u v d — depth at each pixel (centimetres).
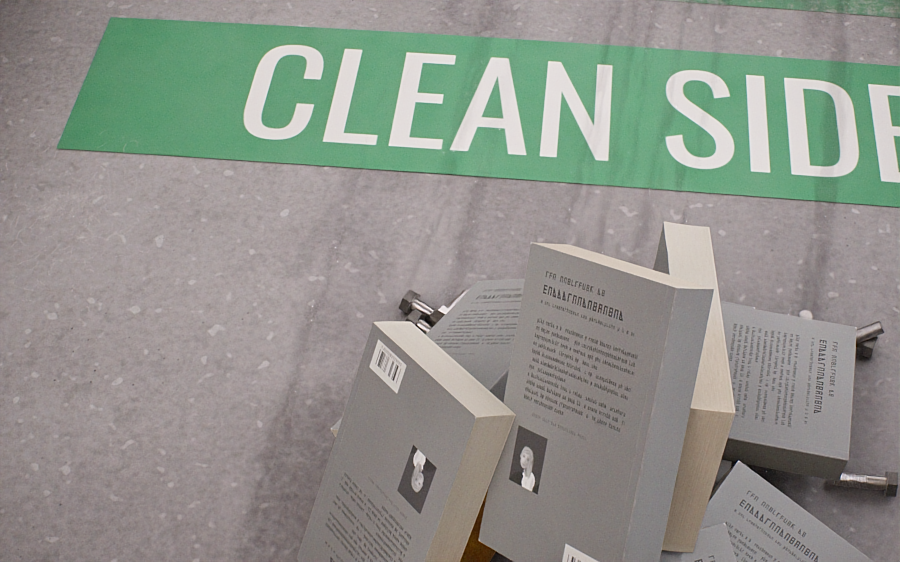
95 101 111.2
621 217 102.2
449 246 100.6
